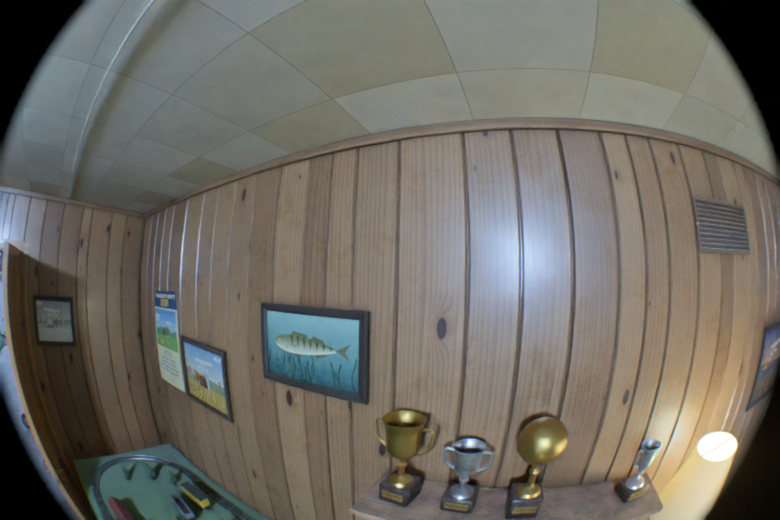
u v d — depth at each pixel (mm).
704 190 415
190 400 1202
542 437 472
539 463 461
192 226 1229
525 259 662
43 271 727
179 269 1262
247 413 1002
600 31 269
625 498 344
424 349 746
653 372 483
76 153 527
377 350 798
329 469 843
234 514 910
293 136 832
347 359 821
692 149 426
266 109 659
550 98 546
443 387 718
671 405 431
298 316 898
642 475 410
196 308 1175
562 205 629
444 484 674
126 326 1408
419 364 748
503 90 559
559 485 547
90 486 430
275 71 505
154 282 1416
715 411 312
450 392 710
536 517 441
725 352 339
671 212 486
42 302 701
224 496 1036
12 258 288
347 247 855
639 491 329
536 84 507
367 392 791
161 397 1387
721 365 341
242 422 1016
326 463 844
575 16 262
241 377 1017
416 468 723
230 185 1114
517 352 660
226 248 1087
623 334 541
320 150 906
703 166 408
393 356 782
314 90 599
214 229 1144
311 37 412
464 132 741
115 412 1153
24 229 521
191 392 1178
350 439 817
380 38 427
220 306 1084
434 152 770
